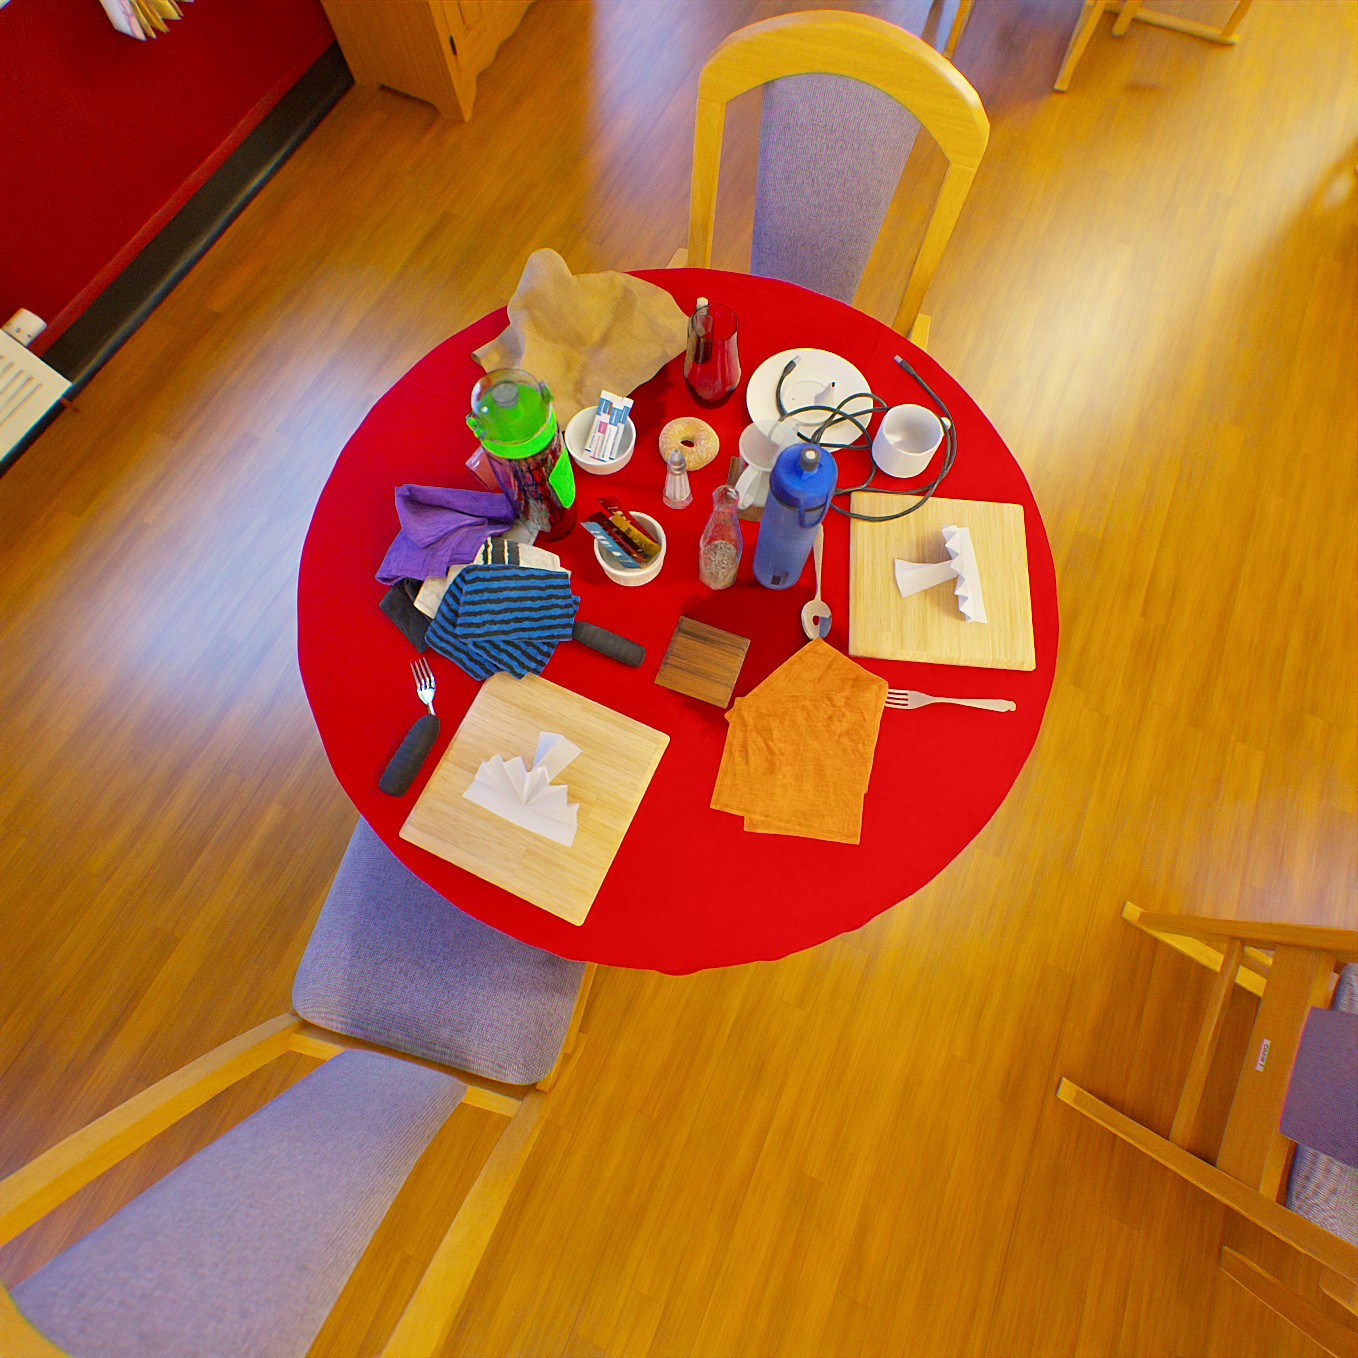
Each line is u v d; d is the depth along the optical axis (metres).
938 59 0.932
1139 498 1.835
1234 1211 1.349
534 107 2.246
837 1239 1.321
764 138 1.056
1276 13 2.433
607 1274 1.298
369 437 0.973
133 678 1.636
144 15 1.624
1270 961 1.294
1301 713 1.659
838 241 1.132
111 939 1.461
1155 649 1.703
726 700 0.860
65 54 1.609
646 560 0.907
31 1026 1.411
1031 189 2.173
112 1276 0.574
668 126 2.232
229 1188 0.676
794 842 0.813
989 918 1.503
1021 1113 1.390
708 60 1.001
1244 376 1.963
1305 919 1.515
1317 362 1.981
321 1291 0.616
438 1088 0.931
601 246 2.071
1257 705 1.663
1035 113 2.275
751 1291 1.294
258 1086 1.382
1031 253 2.092
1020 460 1.865
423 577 0.833
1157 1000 1.459
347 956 1.012
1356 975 1.056
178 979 1.439
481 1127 1.366
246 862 1.512
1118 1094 1.404
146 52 1.748
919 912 1.505
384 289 2.007
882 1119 1.382
